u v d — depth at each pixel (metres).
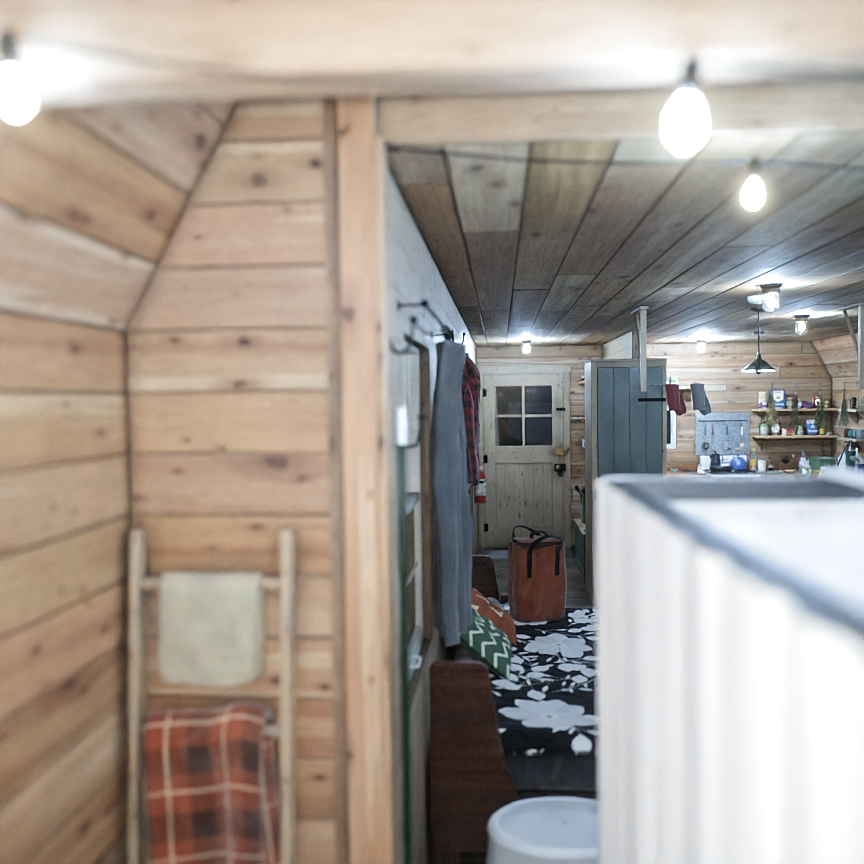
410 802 2.080
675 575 0.972
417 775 2.724
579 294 4.888
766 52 0.999
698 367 9.841
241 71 1.008
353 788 1.933
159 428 1.953
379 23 1.029
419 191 2.389
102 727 1.821
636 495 1.335
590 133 1.906
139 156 1.636
